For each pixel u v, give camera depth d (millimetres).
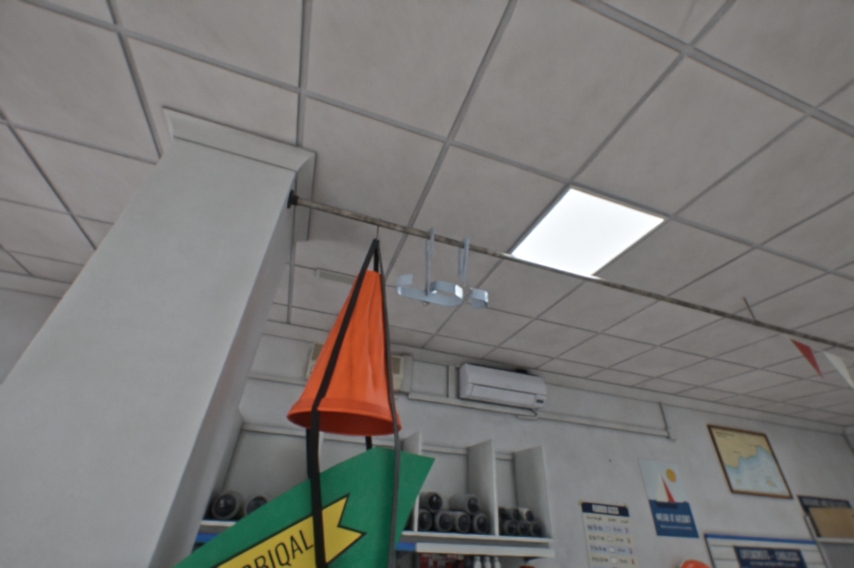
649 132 1387
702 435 3936
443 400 3143
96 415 909
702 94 1257
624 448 3529
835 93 1238
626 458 3480
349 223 1911
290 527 874
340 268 2265
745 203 1655
